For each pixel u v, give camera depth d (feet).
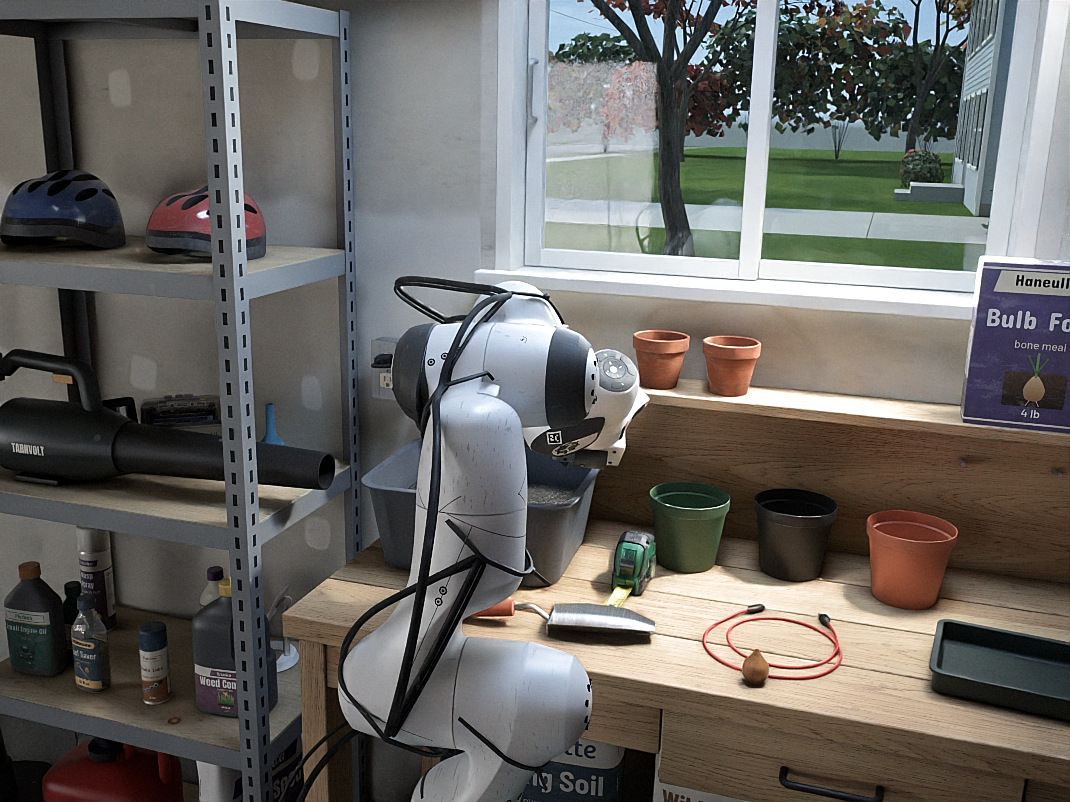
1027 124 5.432
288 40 6.428
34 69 7.063
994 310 5.142
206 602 7.076
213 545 5.834
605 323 6.213
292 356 6.952
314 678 5.287
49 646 6.822
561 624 4.909
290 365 6.974
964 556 5.798
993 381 5.221
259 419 7.154
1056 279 5.022
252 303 6.954
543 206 6.445
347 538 7.100
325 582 5.487
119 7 5.221
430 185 6.357
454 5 6.049
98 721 6.440
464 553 3.254
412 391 3.476
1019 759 4.142
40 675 6.887
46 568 8.107
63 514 6.131
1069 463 5.512
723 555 5.942
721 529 5.706
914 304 5.530
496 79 6.073
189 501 6.151
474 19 6.031
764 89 5.839
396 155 6.381
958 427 5.306
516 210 6.317
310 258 6.131
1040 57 5.194
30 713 6.613
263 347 7.008
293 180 6.643
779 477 6.025
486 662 3.358
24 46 7.045
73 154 7.125
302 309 6.844
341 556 7.207
